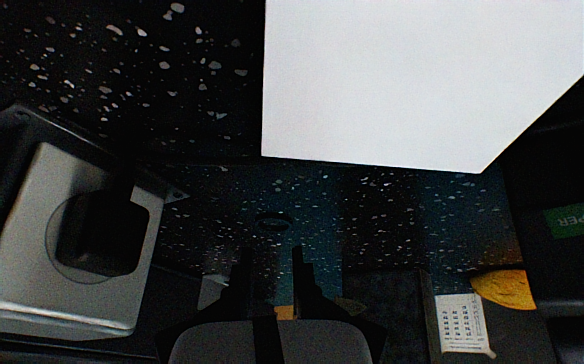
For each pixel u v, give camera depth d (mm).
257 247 404
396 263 418
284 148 182
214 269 481
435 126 162
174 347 212
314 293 251
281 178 276
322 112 158
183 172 277
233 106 211
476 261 395
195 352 204
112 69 194
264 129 170
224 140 240
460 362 1435
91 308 226
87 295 226
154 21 168
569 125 201
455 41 125
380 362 225
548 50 128
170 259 455
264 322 220
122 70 194
